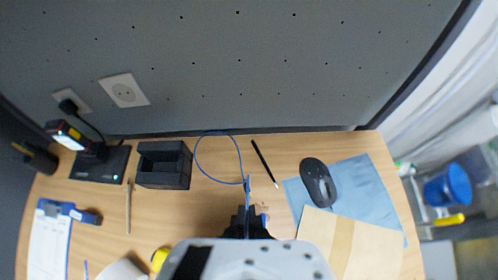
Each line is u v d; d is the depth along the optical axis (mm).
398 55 213
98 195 281
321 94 308
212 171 338
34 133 342
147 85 251
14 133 246
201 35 190
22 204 243
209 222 280
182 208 290
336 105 340
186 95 286
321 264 69
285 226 281
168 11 153
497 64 196
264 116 363
